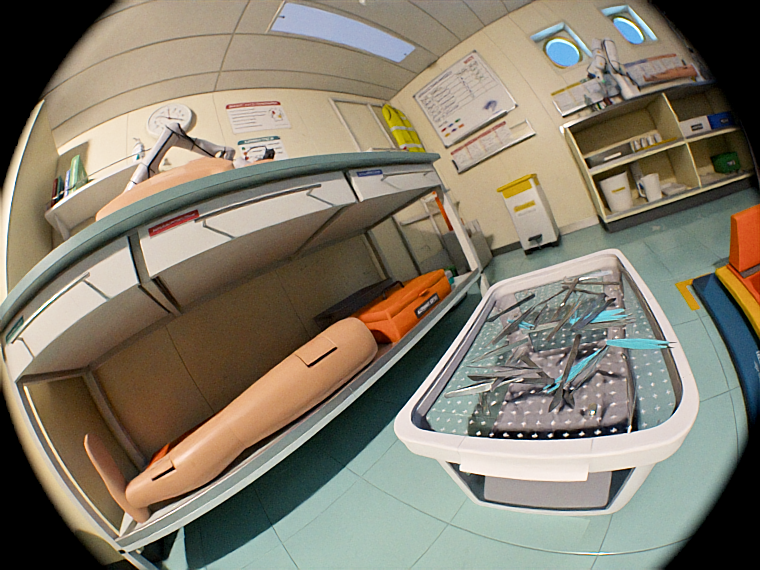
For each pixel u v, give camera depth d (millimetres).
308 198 587
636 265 678
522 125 1536
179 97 824
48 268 122
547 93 1239
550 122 1364
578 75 961
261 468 384
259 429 449
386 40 1220
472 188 2123
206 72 793
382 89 1928
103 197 509
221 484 316
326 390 570
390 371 1092
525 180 1494
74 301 186
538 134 1486
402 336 758
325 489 517
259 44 821
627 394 150
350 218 946
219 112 1020
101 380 477
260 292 1084
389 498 427
